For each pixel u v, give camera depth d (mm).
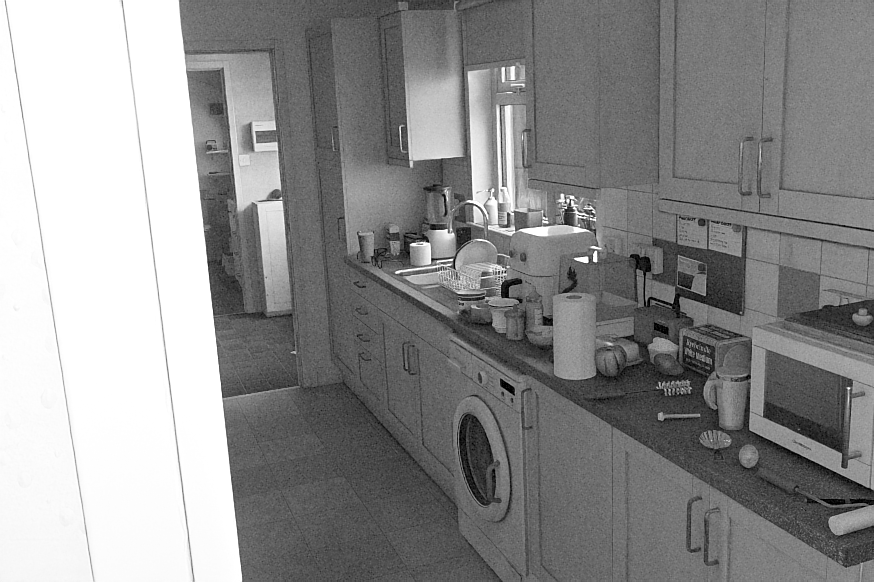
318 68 4771
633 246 3029
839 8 1747
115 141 455
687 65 2215
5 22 440
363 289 4434
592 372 2493
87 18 439
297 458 4284
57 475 491
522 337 2907
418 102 4265
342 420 4765
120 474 489
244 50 4828
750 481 1795
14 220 458
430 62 4248
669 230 2878
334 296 5095
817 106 1832
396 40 4284
